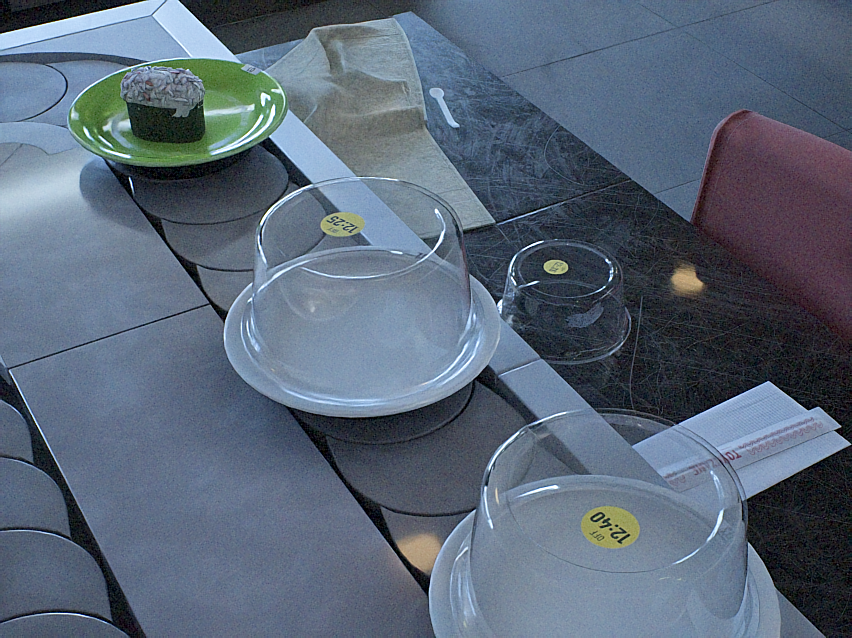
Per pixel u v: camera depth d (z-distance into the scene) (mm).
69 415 730
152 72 910
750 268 1400
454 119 1651
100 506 676
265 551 651
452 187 1524
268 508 673
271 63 1772
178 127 917
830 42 3421
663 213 1483
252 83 978
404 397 701
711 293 1366
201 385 748
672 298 1360
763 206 1421
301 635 611
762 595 593
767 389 1248
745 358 1285
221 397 740
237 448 708
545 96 3213
